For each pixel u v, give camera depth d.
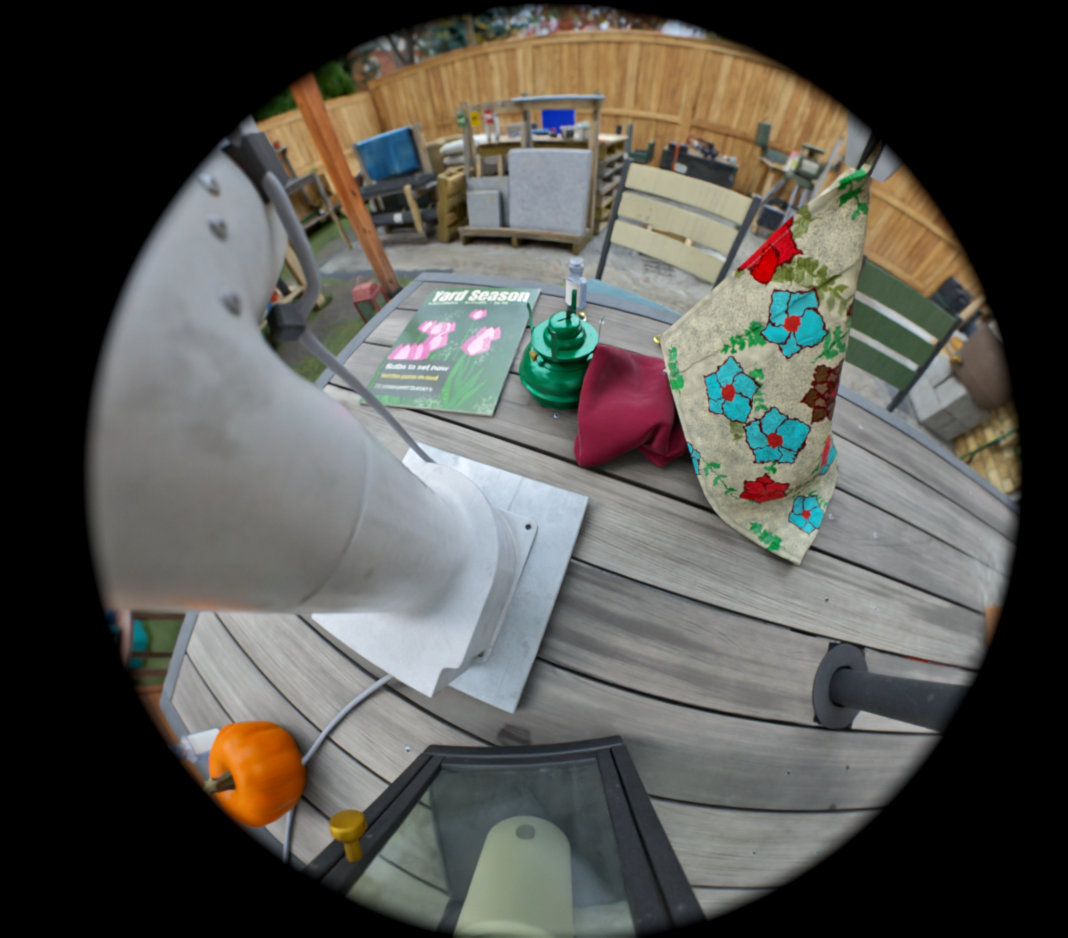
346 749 0.170
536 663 0.211
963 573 0.193
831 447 0.214
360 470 0.074
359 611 0.097
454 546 0.149
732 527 0.251
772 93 1.406
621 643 0.216
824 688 0.176
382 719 0.186
